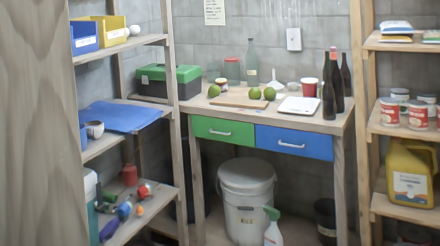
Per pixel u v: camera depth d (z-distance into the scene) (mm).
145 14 2471
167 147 2633
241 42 2436
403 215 1630
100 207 1581
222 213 2406
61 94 292
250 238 2079
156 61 2559
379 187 1845
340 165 1689
